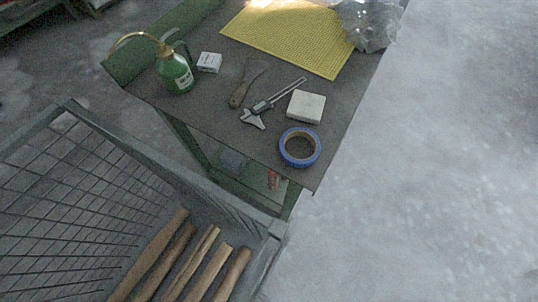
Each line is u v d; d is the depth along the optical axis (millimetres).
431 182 1413
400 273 1175
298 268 1171
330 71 654
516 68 1909
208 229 1037
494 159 1501
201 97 600
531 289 1160
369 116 1632
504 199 1376
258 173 1204
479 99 1738
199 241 1021
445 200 1362
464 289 1151
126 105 1611
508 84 1820
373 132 1570
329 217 1295
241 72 646
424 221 1301
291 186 638
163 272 955
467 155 1509
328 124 573
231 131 555
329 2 809
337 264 1186
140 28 1997
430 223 1297
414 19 2179
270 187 1108
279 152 528
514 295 1145
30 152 1423
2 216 1244
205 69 633
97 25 1998
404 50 1970
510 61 1946
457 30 2121
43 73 1725
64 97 501
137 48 588
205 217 1109
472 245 1249
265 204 1130
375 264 1191
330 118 582
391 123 1610
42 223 1234
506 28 2158
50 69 1745
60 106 493
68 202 1289
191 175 427
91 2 1947
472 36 2087
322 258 1196
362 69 666
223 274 1000
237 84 625
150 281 934
